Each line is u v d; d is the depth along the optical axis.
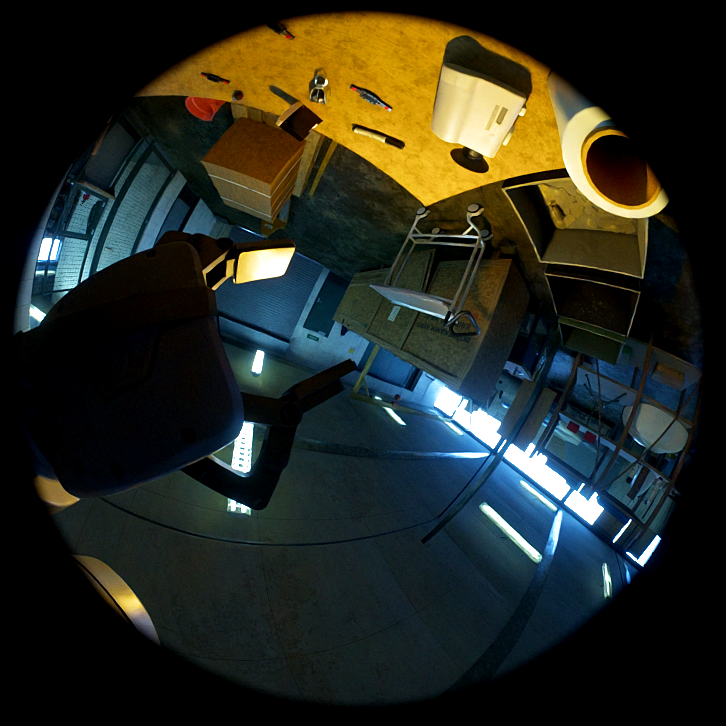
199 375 0.056
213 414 0.056
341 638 0.508
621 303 0.469
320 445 2.977
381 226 2.171
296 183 1.560
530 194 0.481
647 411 0.465
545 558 1.402
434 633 0.577
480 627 0.543
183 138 0.776
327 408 4.409
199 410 0.053
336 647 0.427
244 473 0.076
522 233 1.056
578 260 0.452
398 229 2.070
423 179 0.387
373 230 2.363
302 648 0.360
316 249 4.290
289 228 3.447
